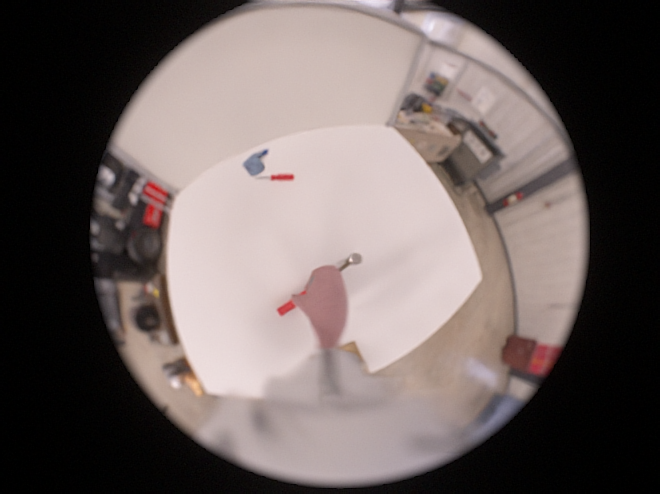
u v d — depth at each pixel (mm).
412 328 377
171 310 737
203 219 414
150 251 687
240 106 310
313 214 468
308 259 421
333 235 452
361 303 396
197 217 412
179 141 234
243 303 350
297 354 321
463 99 1124
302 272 407
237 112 328
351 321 375
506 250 1554
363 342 355
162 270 860
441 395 721
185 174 395
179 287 305
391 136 687
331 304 127
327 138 608
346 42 173
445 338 1052
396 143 665
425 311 399
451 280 444
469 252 497
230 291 354
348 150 589
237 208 446
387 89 444
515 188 1059
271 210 457
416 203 533
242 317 334
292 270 406
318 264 420
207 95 170
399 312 394
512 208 1251
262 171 509
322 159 553
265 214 451
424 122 1005
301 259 419
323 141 597
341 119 616
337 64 278
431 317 393
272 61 187
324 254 431
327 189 504
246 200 460
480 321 1120
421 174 601
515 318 1101
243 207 450
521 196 858
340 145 596
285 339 334
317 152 566
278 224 445
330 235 451
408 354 992
